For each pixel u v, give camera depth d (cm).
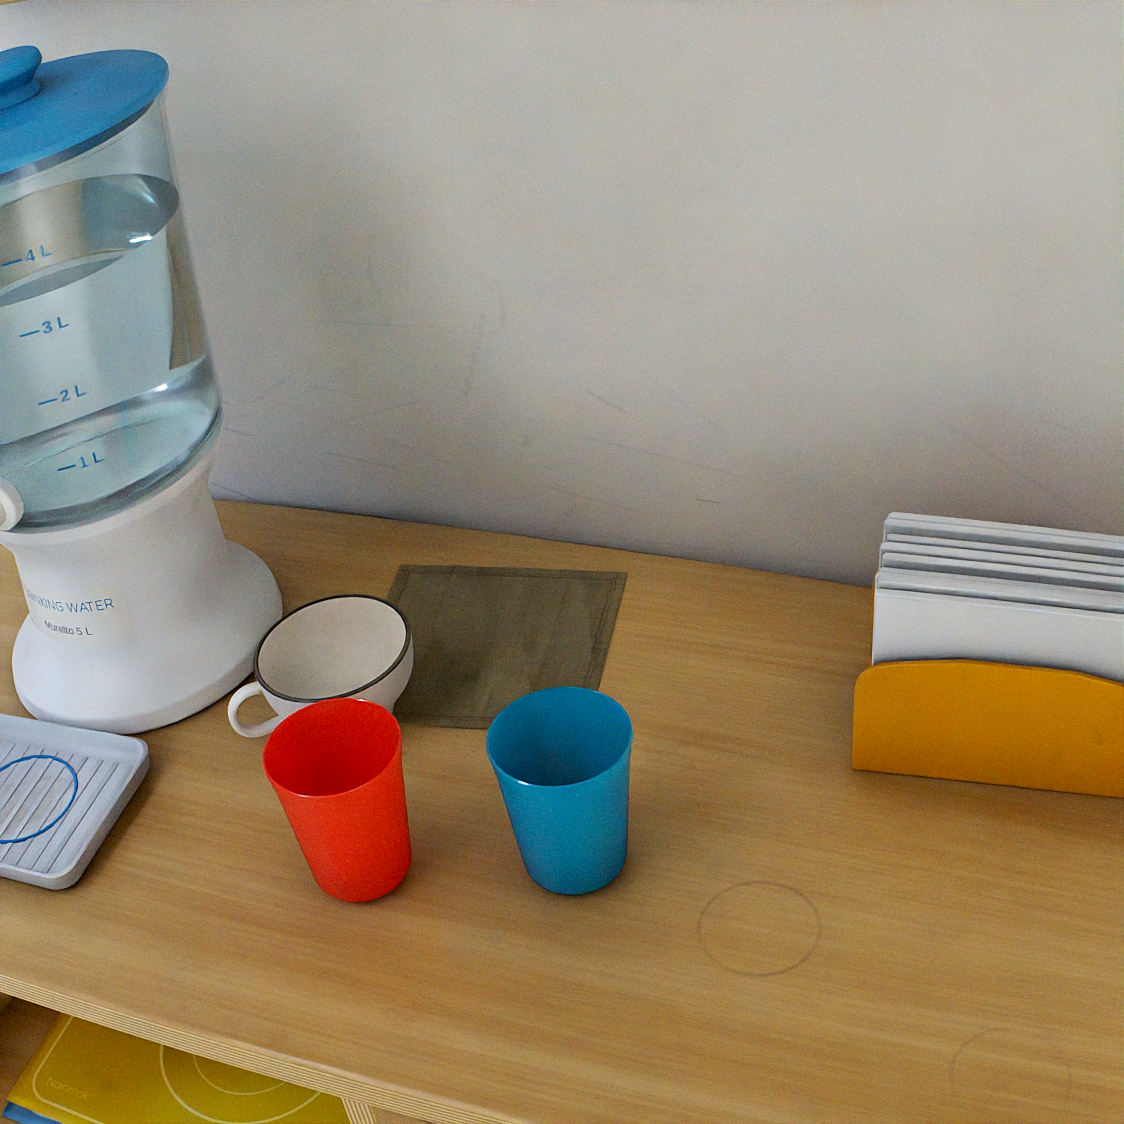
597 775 77.0
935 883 83.7
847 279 87.8
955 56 76.1
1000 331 87.3
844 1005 78.4
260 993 79.7
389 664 94.5
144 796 90.1
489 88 84.6
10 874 84.6
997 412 91.2
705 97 81.9
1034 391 89.4
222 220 95.7
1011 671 82.6
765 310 90.8
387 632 94.5
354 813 78.1
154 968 81.0
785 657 96.6
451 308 96.5
